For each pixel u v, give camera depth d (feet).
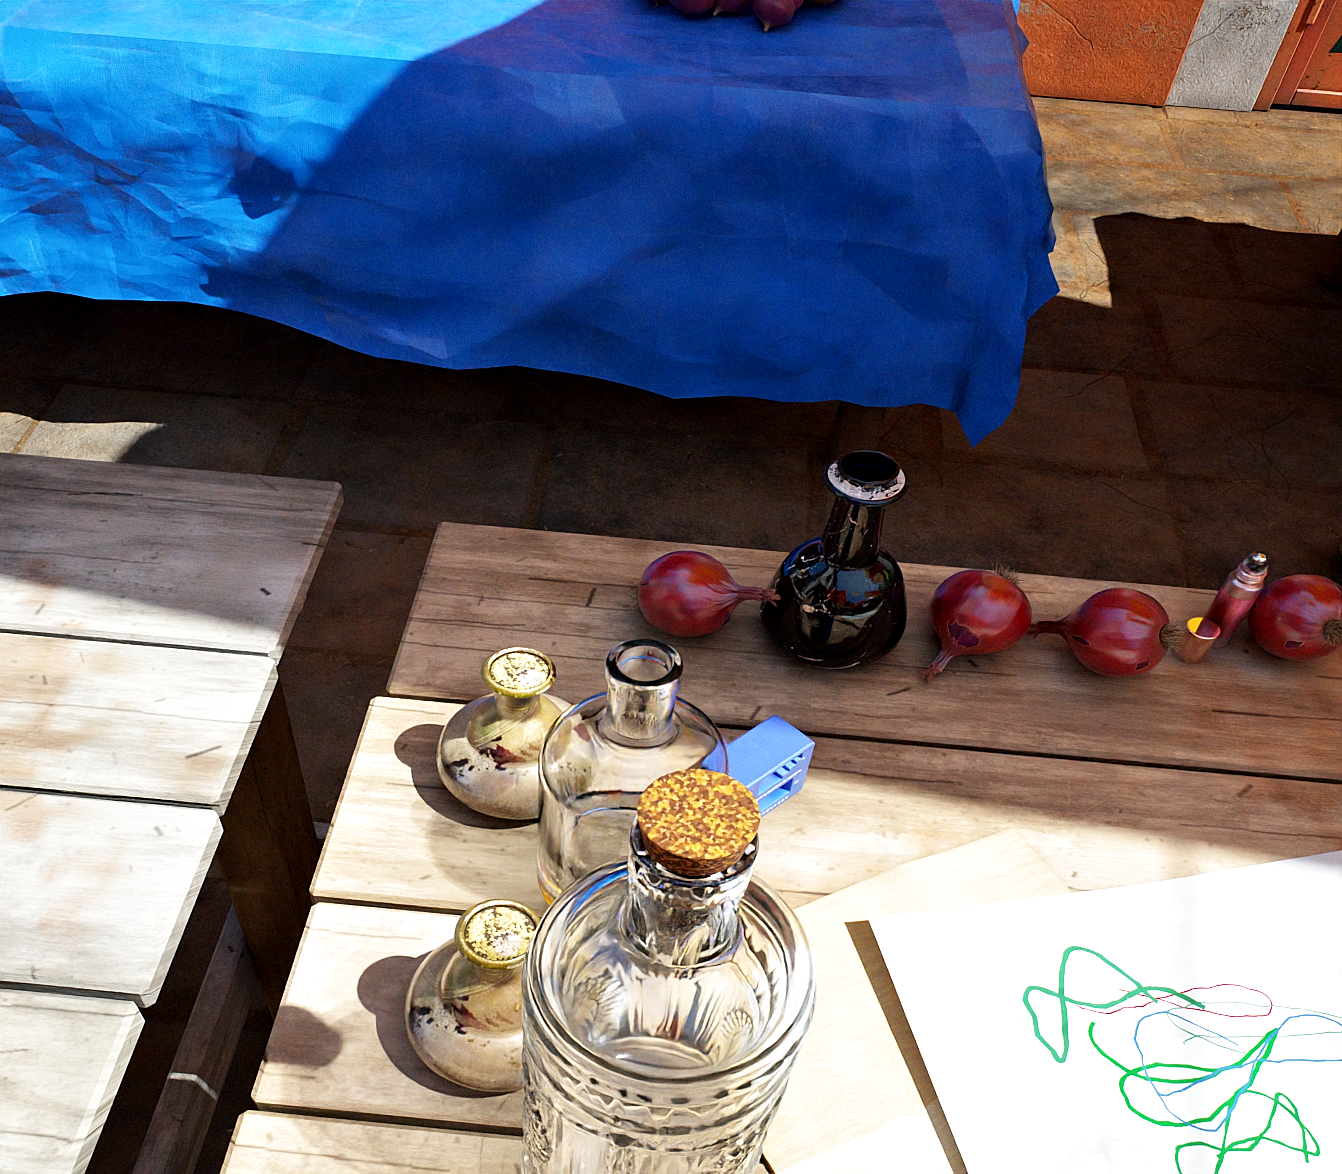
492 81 5.317
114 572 2.673
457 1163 1.971
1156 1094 2.070
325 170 5.579
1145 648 2.594
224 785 2.328
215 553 2.727
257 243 5.858
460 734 2.355
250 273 5.983
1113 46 9.955
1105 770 2.560
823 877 2.356
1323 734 2.656
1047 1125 2.027
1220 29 9.837
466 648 2.704
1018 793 2.510
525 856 2.356
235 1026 3.977
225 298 6.120
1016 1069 2.086
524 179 5.527
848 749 2.565
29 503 2.806
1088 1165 1.985
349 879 2.305
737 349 6.084
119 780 2.312
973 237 5.572
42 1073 1.938
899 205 5.466
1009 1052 2.104
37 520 2.770
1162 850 2.434
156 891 2.159
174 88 5.378
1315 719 2.683
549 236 5.756
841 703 2.650
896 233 5.557
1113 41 9.927
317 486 2.890
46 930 2.100
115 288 6.016
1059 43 9.971
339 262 5.876
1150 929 2.307
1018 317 5.667
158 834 2.237
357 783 2.450
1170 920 2.325
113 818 2.255
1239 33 9.848
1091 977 2.215
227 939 3.959
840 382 6.139
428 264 5.883
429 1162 1.970
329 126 5.447
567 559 2.905
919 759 2.557
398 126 5.393
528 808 2.320
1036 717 2.649
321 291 6.036
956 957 2.213
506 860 2.348
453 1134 2.001
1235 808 2.511
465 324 6.104
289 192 5.669
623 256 5.695
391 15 5.613
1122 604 2.611
